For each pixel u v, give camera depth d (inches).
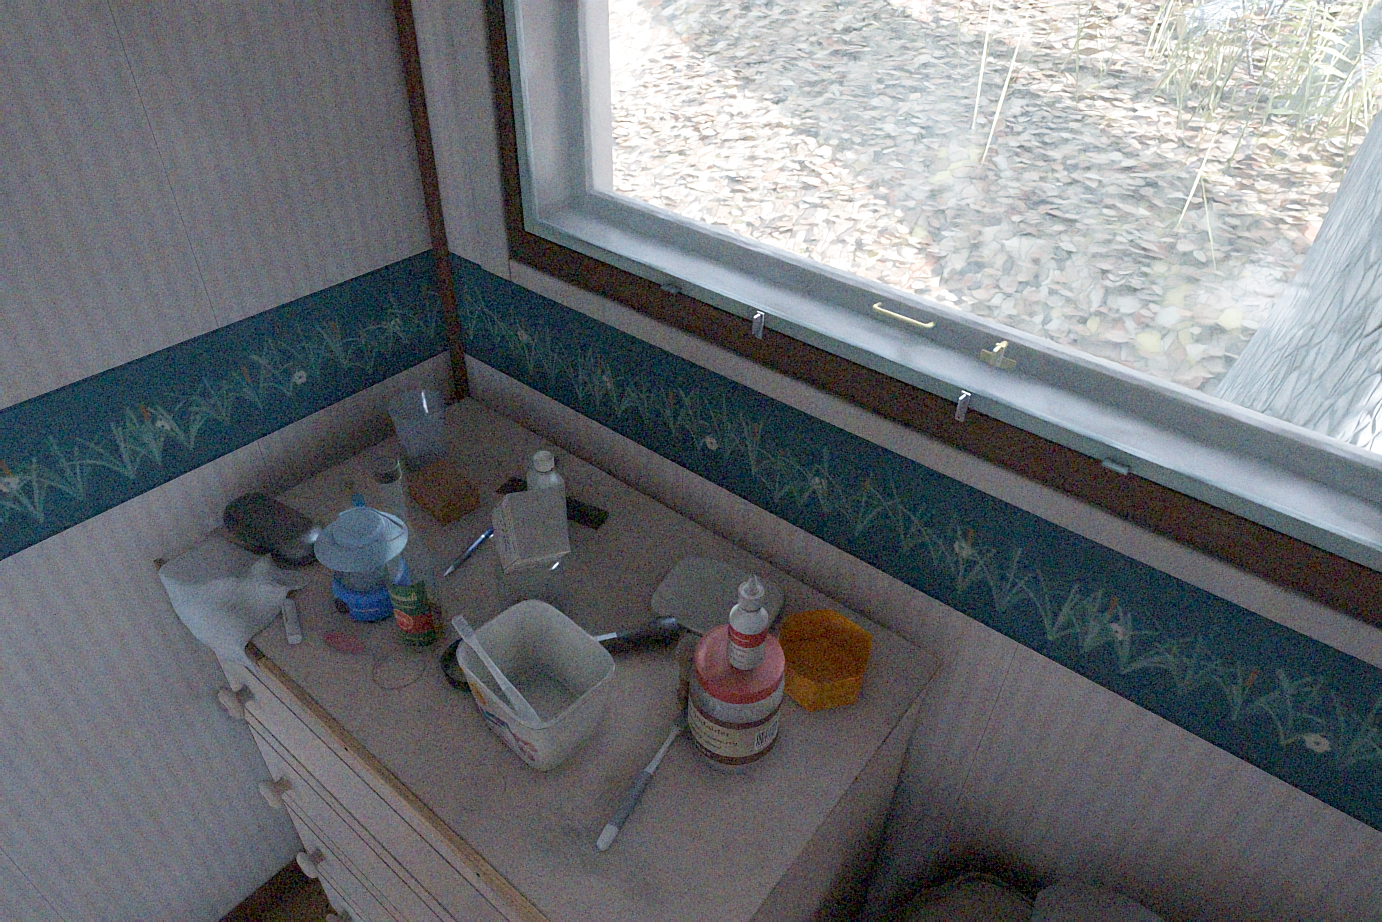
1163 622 35.82
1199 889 41.20
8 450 41.58
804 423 43.30
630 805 35.29
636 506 50.64
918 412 38.28
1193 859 40.59
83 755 51.24
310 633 42.39
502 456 53.99
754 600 32.65
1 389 40.32
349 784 41.43
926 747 48.90
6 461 41.71
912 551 42.72
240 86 43.11
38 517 43.88
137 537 48.40
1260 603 32.20
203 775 58.90
